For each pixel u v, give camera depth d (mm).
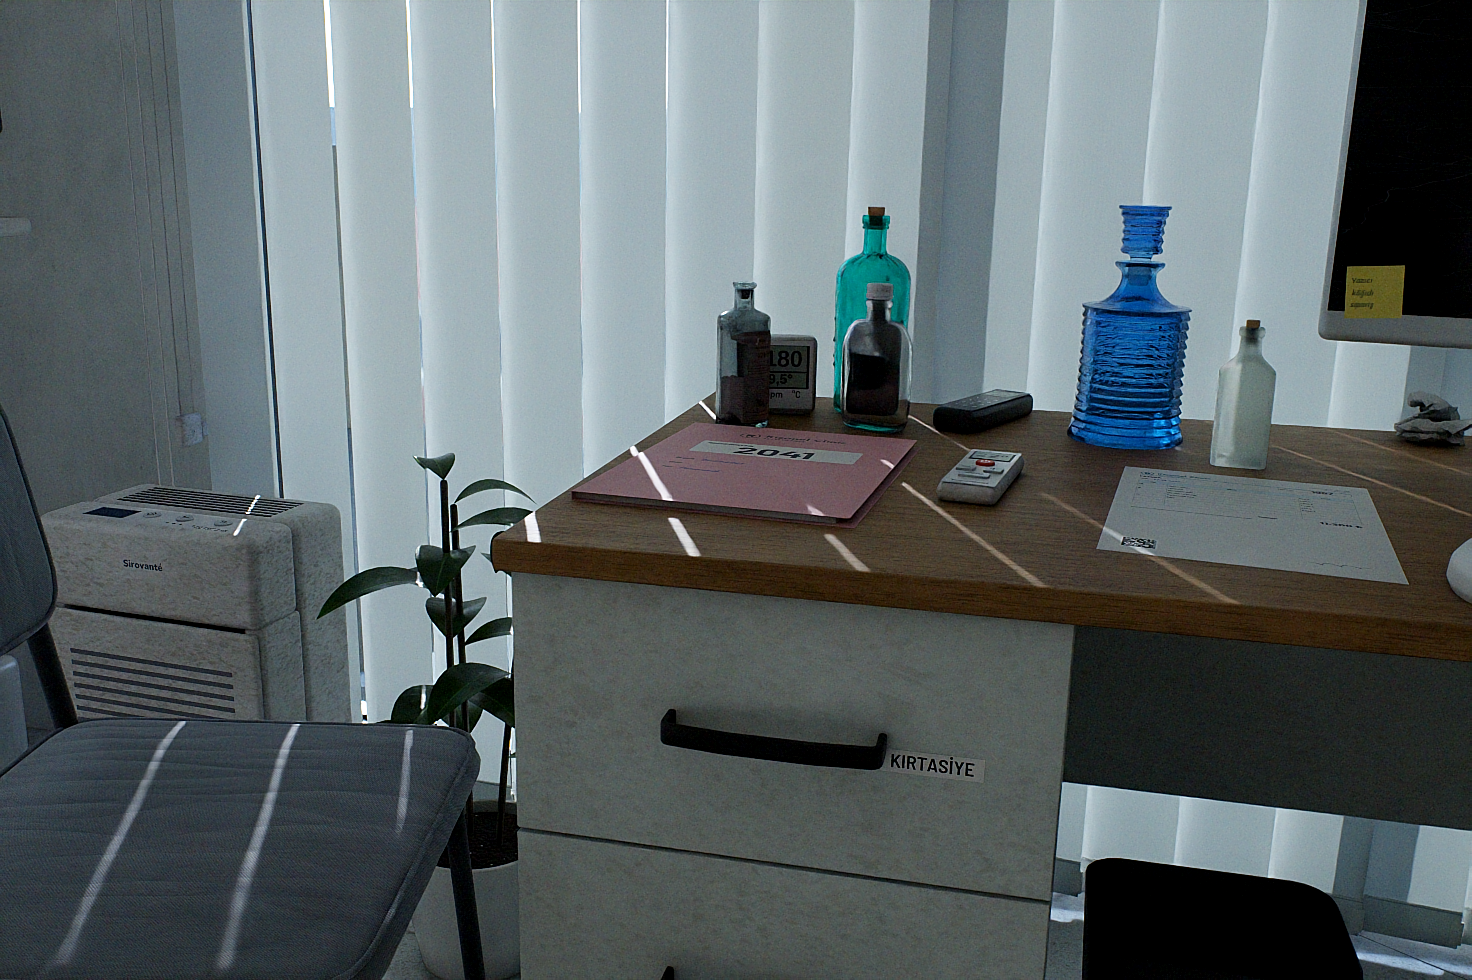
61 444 2179
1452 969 1708
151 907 950
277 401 1952
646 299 1769
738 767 979
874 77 1641
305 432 1943
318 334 1895
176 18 1843
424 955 1648
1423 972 1700
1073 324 1653
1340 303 1262
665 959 1033
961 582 885
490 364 1842
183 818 1077
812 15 1636
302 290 1889
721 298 1747
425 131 1796
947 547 961
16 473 1207
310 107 1815
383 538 1955
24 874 983
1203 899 1389
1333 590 879
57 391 2157
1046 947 956
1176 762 1516
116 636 1656
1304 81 1528
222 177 1877
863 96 1651
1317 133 1535
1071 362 1664
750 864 996
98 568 1645
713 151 1706
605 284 1786
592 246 1781
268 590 1603
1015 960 963
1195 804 1765
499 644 1944
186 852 1022
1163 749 1516
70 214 2074
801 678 950
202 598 1606
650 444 1289
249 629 1600
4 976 889
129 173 2033
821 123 1662
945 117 1622
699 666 967
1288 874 1757
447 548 1556
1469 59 1177
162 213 1893
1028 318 1655
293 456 1962
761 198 1712
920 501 1091
